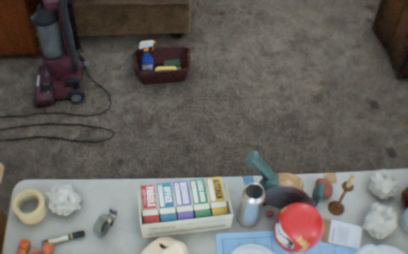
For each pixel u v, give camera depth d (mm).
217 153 2561
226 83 2894
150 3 2778
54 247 1388
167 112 2733
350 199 1523
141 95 2816
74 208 1428
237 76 2942
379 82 2947
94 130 2638
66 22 2337
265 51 3095
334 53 3117
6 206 2300
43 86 2715
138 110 2746
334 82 2936
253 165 1357
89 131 2639
